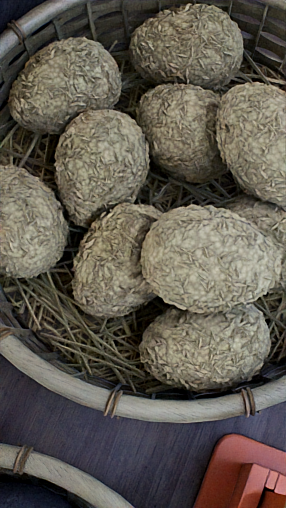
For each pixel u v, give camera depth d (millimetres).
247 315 362
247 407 347
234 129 362
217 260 330
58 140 448
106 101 414
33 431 426
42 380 354
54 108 406
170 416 348
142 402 350
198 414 348
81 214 399
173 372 366
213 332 356
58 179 400
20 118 417
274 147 352
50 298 417
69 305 414
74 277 388
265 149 352
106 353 401
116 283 372
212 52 408
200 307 347
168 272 334
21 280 421
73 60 400
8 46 410
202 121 390
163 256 335
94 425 427
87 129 386
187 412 348
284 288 388
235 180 383
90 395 350
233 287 334
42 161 442
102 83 407
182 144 392
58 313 416
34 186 386
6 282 421
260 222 372
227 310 360
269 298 418
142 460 421
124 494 416
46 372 353
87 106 407
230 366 357
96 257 372
